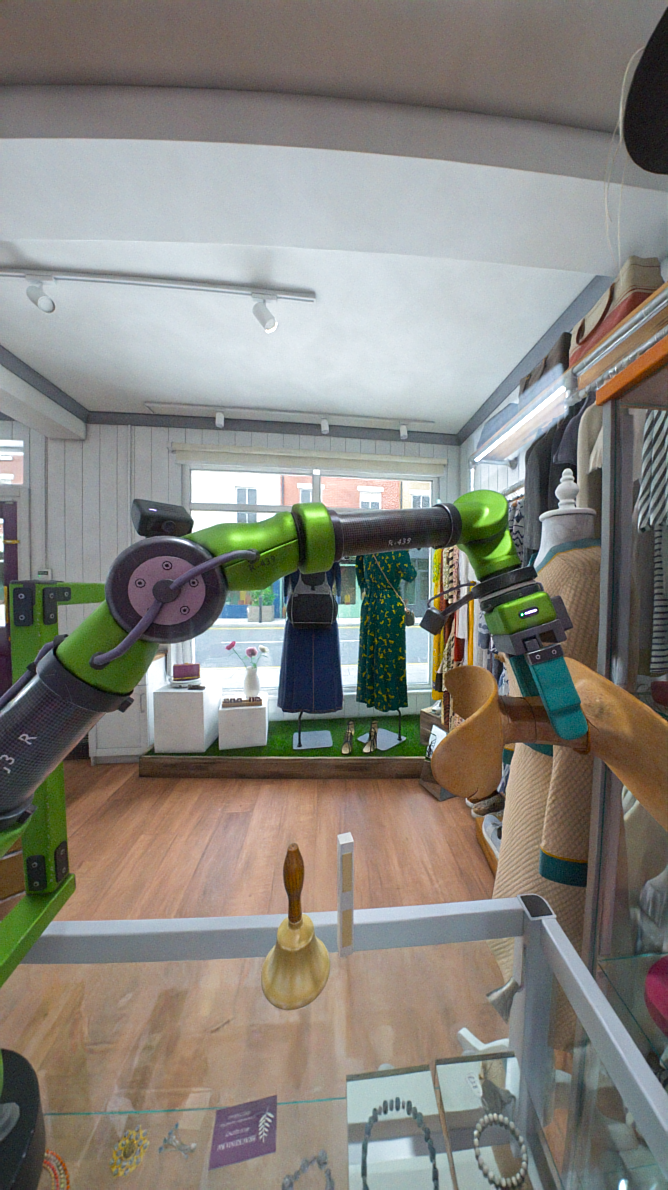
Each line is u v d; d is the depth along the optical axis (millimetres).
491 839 1588
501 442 1996
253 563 246
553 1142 750
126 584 211
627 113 351
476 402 2564
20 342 1881
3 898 1211
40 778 215
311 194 1032
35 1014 981
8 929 338
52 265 1415
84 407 2622
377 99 915
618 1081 308
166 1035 954
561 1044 558
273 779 2345
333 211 1084
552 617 307
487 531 345
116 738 2467
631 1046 313
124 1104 804
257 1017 1008
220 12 745
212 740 2559
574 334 1399
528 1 723
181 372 2206
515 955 488
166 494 2840
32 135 856
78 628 220
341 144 916
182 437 2842
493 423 2003
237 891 1459
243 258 1416
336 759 2354
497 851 1515
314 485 3045
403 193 1028
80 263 1413
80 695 208
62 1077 845
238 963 1165
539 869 546
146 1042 934
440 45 805
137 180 979
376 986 1101
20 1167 209
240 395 2489
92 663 207
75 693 207
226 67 844
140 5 726
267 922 446
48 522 2717
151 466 2819
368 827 1878
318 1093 843
